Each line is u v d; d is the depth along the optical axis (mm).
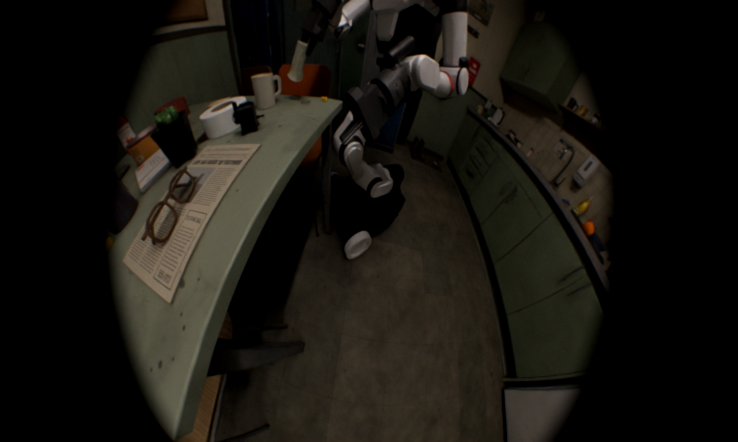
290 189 1187
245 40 4043
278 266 823
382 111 280
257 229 170
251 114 253
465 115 1580
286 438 361
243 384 429
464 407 510
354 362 636
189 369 55
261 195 182
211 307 93
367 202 1030
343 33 439
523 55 639
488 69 1070
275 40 1365
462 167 1652
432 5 253
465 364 662
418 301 878
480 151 1296
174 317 68
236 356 152
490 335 773
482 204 1233
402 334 752
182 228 115
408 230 1194
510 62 832
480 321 835
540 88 549
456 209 1534
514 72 810
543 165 746
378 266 969
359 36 996
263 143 256
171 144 137
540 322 439
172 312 69
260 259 812
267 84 331
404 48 228
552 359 288
